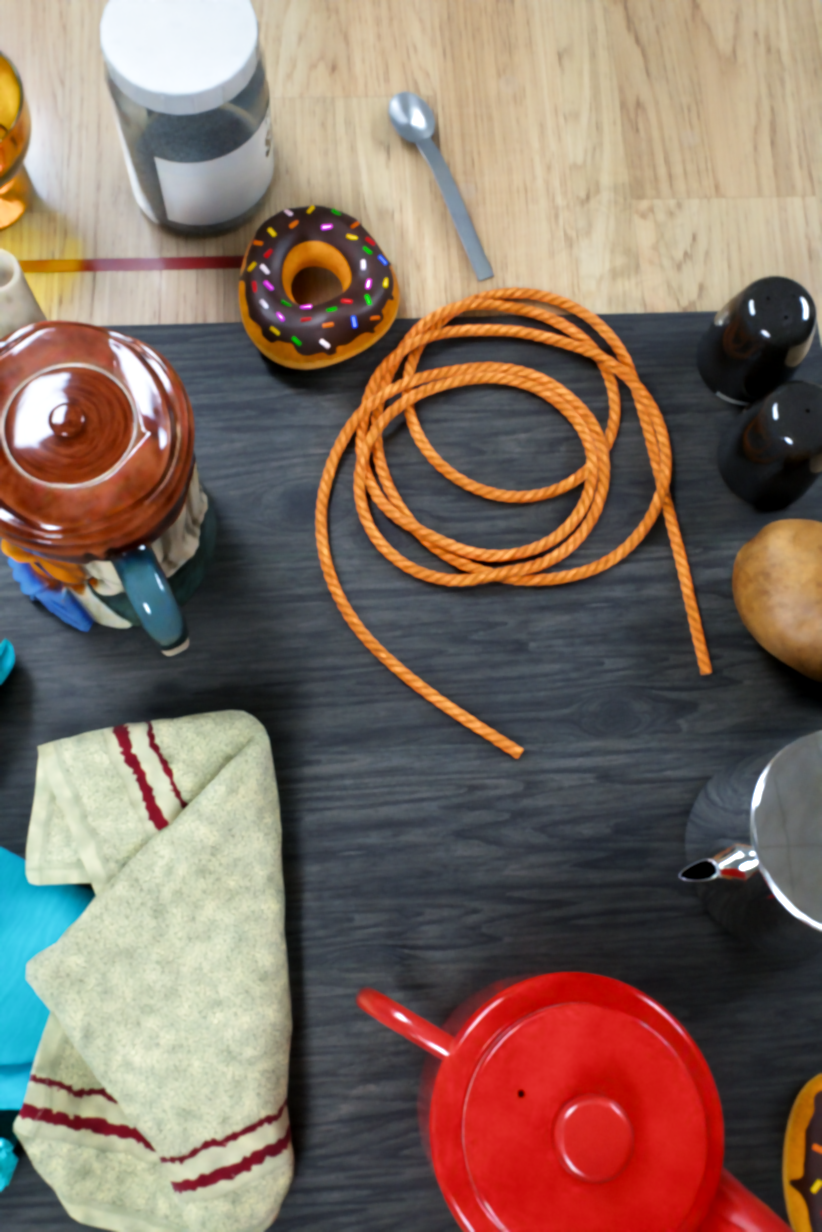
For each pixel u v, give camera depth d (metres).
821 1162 0.591
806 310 0.688
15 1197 0.606
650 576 0.712
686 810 0.674
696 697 0.692
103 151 0.781
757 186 0.792
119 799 0.637
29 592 0.679
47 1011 0.611
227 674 0.685
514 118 0.800
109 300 0.751
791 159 0.799
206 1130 0.579
